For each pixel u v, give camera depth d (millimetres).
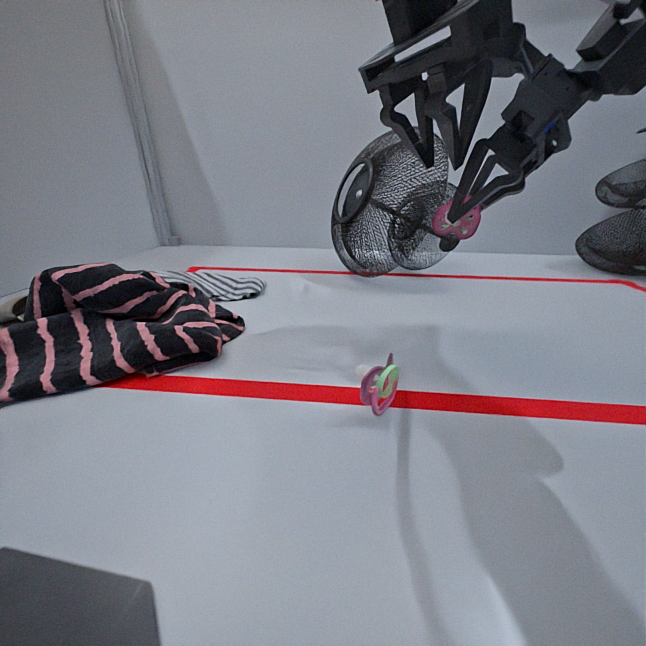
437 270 686
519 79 697
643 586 144
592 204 800
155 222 884
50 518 170
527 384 292
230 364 318
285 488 189
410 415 250
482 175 334
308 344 360
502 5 184
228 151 812
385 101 291
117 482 191
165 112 782
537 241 852
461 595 140
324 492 187
